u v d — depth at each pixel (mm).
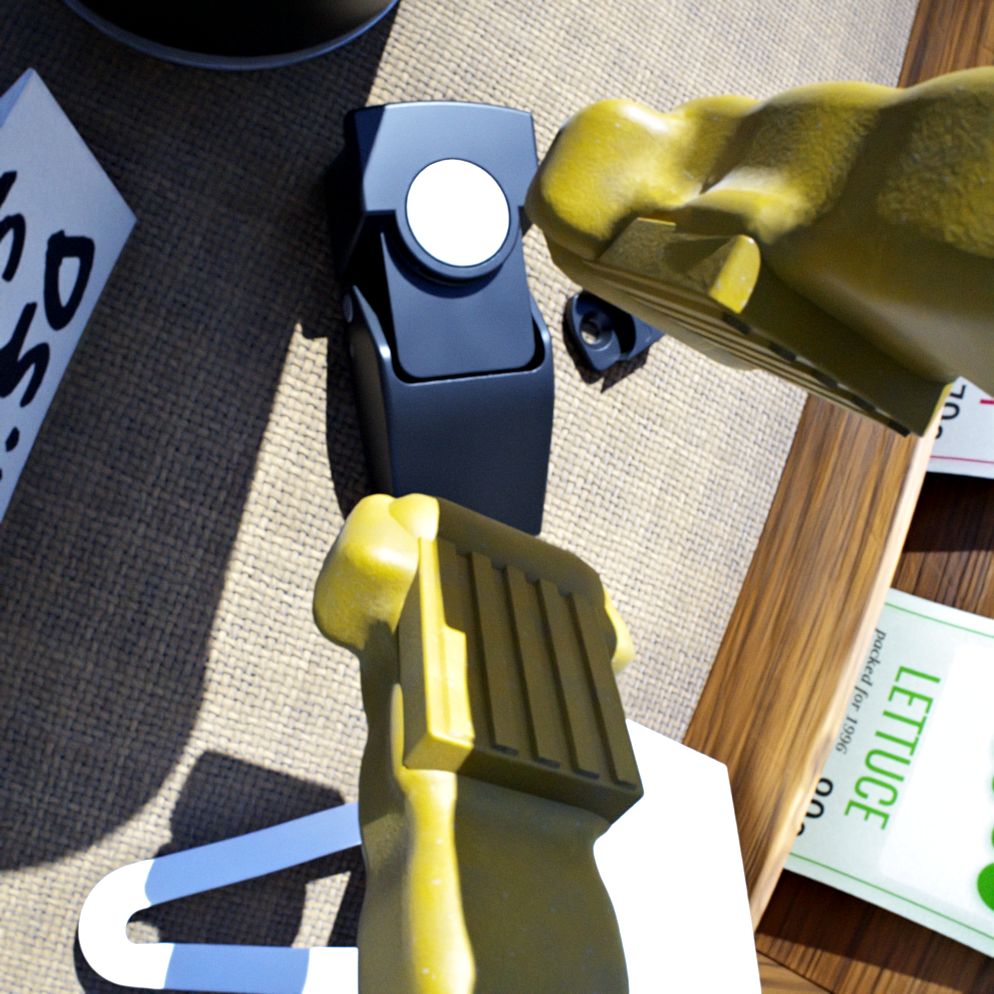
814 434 241
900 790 203
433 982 66
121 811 185
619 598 230
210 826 193
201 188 182
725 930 176
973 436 220
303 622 198
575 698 92
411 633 92
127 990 188
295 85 188
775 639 225
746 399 241
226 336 187
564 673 95
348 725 204
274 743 198
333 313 196
